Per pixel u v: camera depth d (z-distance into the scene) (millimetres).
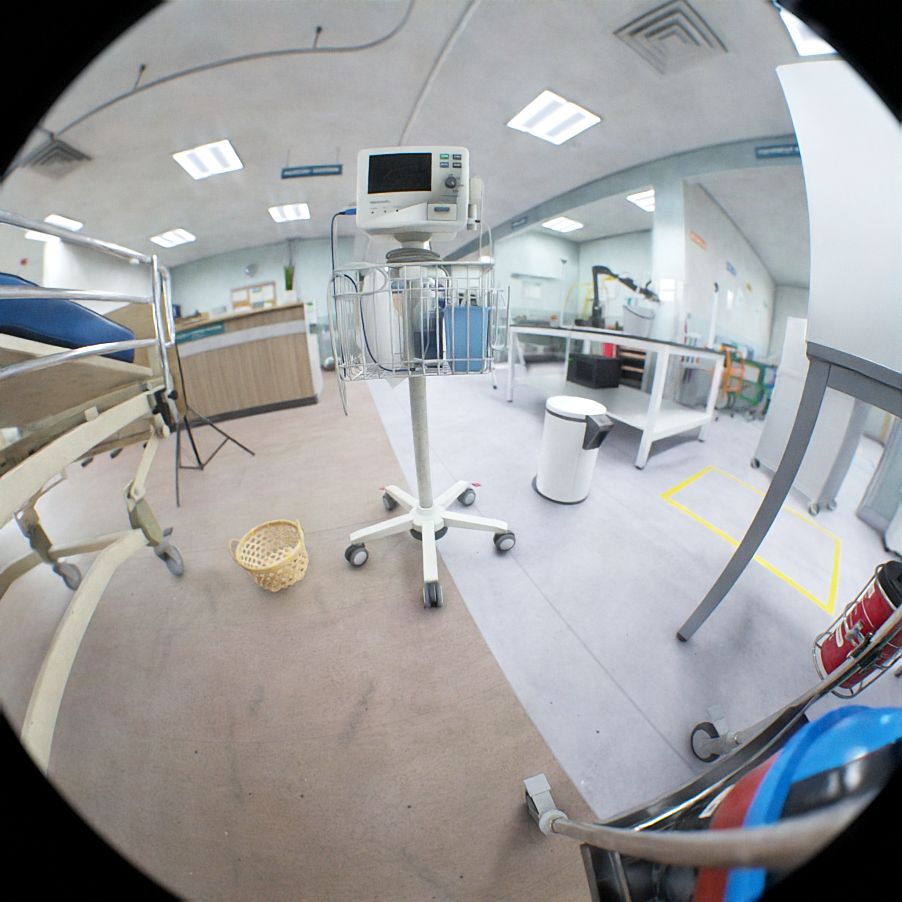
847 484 1052
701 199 1768
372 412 2436
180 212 1620
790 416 1084
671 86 584
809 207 150
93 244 187
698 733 290
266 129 1058
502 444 1803
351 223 3748
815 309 217
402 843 185
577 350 5751
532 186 2536
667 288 1931
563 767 330
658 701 421
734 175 990
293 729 367
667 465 1514
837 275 158
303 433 1993
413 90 1044
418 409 777
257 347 2242
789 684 295
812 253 186
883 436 1696
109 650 296
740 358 2386
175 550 689
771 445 1253
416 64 782
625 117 1046
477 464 1558
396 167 453
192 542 842
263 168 1583
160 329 577
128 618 430
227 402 2283
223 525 976
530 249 4596
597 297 1659
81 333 248
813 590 513
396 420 2230
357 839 176
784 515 938
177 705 294
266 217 2707
